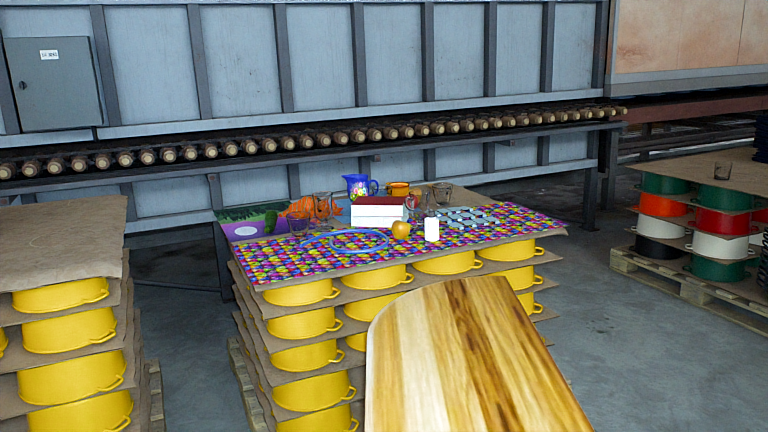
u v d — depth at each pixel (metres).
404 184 2.619
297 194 3.468
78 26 2.873
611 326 2.964
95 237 1.706
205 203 3.329
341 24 3.385
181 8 3.034
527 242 2.132
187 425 2.303
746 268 3.258
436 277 2.006
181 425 2.305
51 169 2.621
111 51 2.956
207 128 3.171
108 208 2.030
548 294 3.365
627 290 3.378
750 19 4.509
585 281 3.525
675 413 2.263
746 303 2.894
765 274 2.844
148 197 3.199
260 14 3.196
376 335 1.368
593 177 4.342
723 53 4.484
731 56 4.526
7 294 1.617
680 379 2.485
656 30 4.167
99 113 2.785
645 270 3.657
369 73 3.526
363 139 3.180
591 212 4.420
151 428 2.060
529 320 1.413
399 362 1.247
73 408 1.554
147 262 4.133
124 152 2.795
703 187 3.067
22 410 1.508
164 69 3.073
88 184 2.752
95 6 2.827
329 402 1.919
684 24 4.257
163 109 3.120
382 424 1.045
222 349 2.882
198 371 2.691
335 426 1.960
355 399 1.956
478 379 1.173
